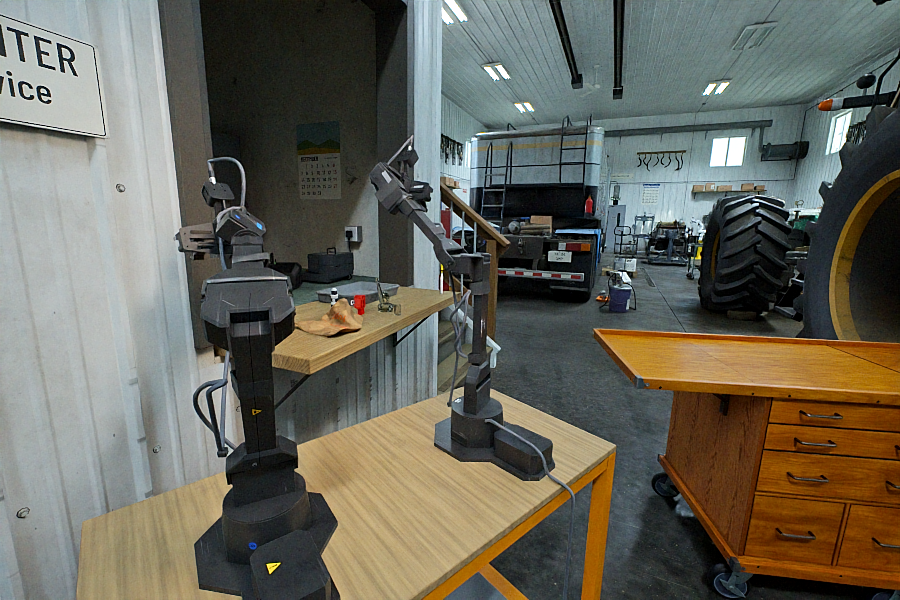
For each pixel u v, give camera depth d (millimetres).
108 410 839
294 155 2400
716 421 1458
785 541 1278
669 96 13556
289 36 2274
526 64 11011
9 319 688
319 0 2158
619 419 2598
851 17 8255
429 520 687
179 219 936
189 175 928
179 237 733
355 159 2232
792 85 12295
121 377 853
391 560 605
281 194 2491
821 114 13071
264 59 2371
